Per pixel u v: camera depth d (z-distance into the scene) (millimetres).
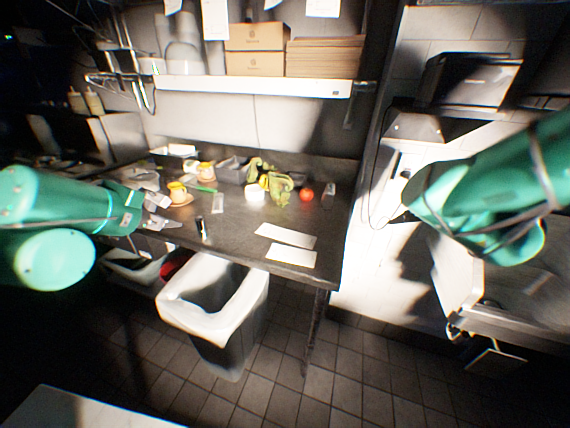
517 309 738
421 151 754
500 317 568
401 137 749
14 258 276
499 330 623
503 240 313
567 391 1103
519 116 619
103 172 1312
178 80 842
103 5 1183
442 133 703
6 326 1289
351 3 854
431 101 487
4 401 981
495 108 456
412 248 967
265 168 1169
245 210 944
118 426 392
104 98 1534
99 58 1022
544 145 205
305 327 1380
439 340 1207
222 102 1257
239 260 702
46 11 1319
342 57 667
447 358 1242
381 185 865
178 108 1376
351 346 1286
